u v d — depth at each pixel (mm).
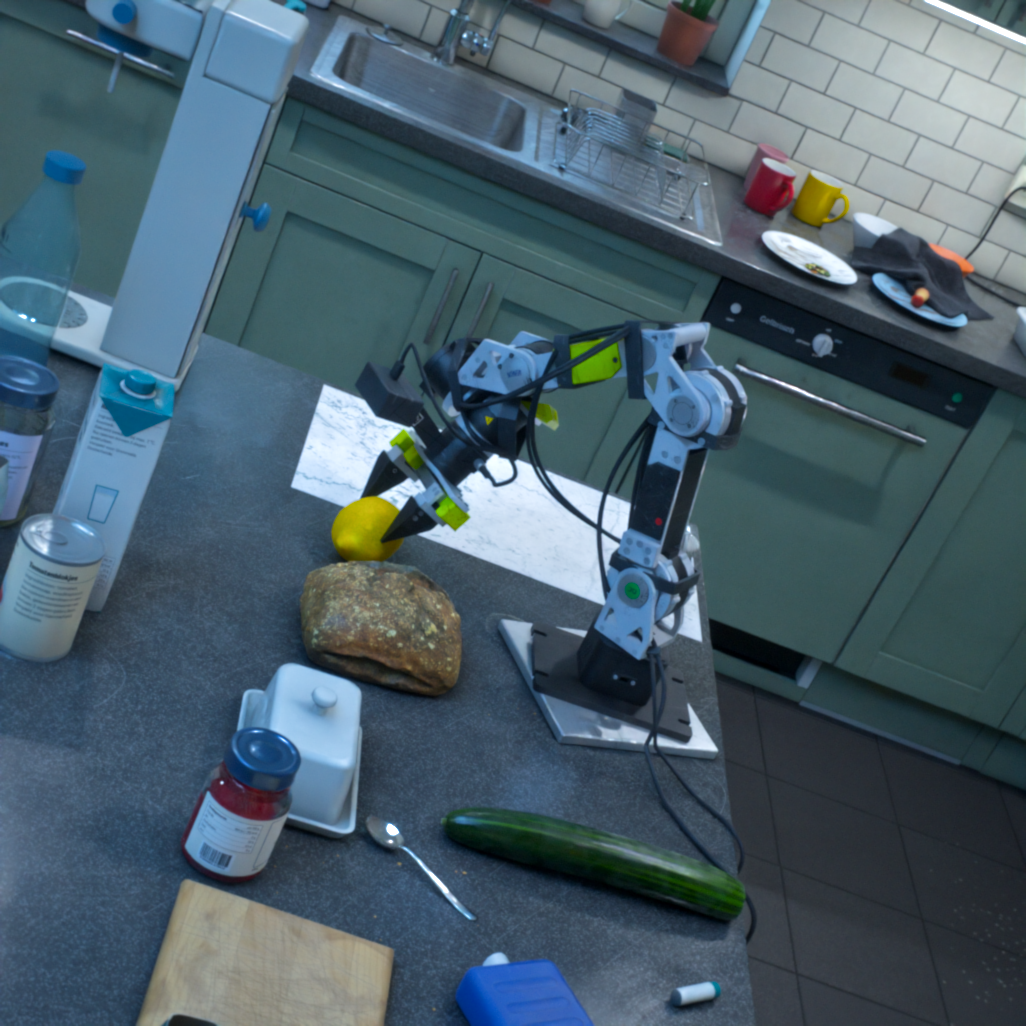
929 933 3580
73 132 3553
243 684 1757
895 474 3821
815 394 3690
